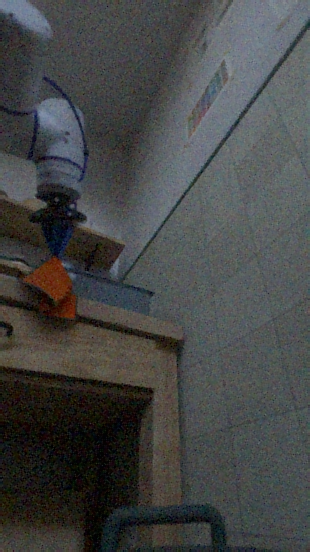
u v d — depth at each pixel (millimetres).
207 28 1327
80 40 1661
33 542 620
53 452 1006
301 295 473
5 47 445
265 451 453
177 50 1710
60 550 637
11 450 948
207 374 631
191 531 546
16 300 557
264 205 617
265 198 620
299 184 544
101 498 938
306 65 621
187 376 697
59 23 1599
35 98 538
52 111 610
